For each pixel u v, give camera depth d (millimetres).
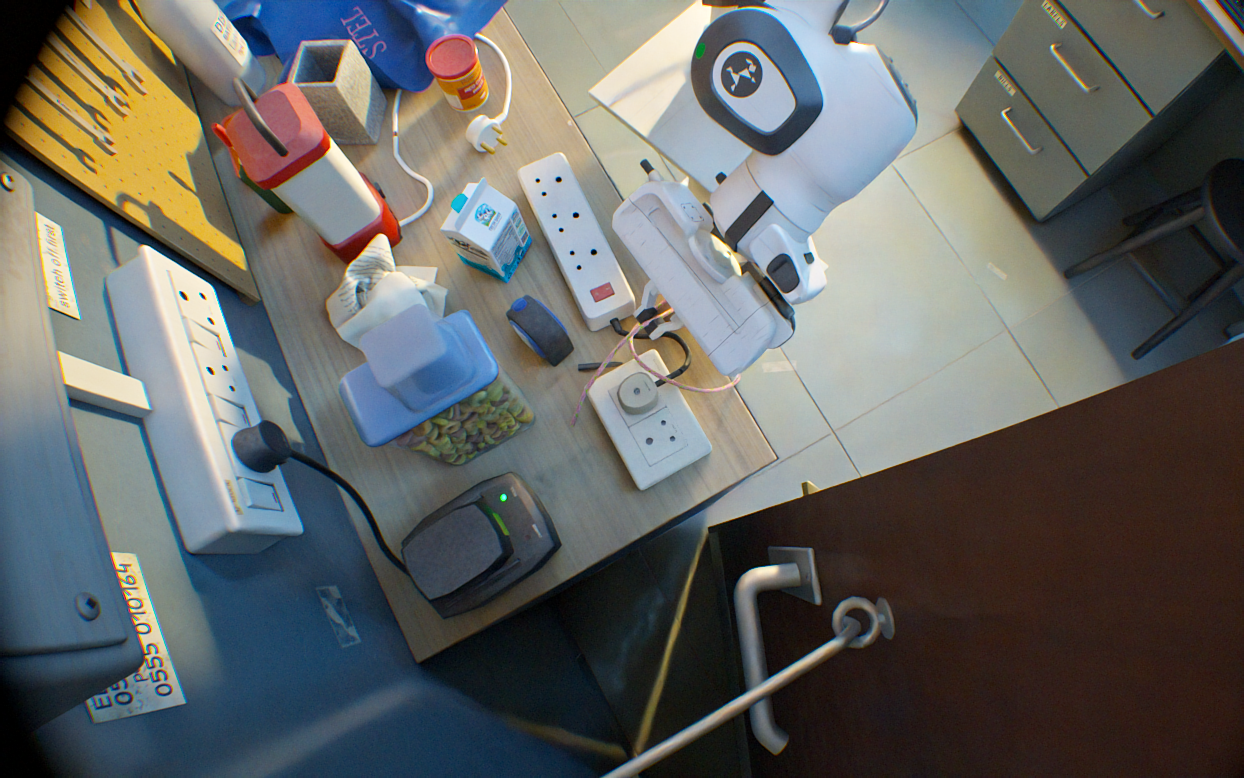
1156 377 127
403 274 676
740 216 515
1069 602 167
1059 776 174
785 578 491
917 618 280
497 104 766
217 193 686
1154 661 133
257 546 449
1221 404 110
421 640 633
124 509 349
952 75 1762
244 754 342
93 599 161
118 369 404
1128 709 143
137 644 176
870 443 1532
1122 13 1082
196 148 680
